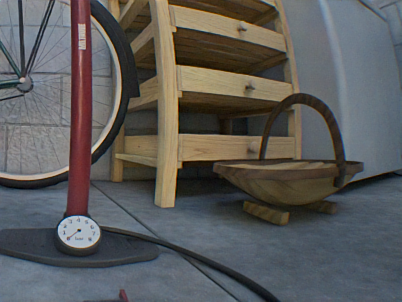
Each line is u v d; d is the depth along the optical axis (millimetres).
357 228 164
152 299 195
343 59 346
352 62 341
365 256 102
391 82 307
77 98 355
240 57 678
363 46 335
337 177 219
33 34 1036
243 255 240
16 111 1019
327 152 409
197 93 571
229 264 228
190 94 592
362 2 340
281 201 309
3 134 1016
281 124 634
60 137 1001
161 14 565
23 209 544
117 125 728
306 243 203
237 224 359
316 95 460
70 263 278
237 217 397
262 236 280
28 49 1033
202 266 241
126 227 418
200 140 543
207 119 964
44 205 584
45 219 476
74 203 345
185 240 332
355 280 84
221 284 194
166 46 559
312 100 299
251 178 322
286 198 299
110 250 301
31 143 1007
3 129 1017
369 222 159
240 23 526
